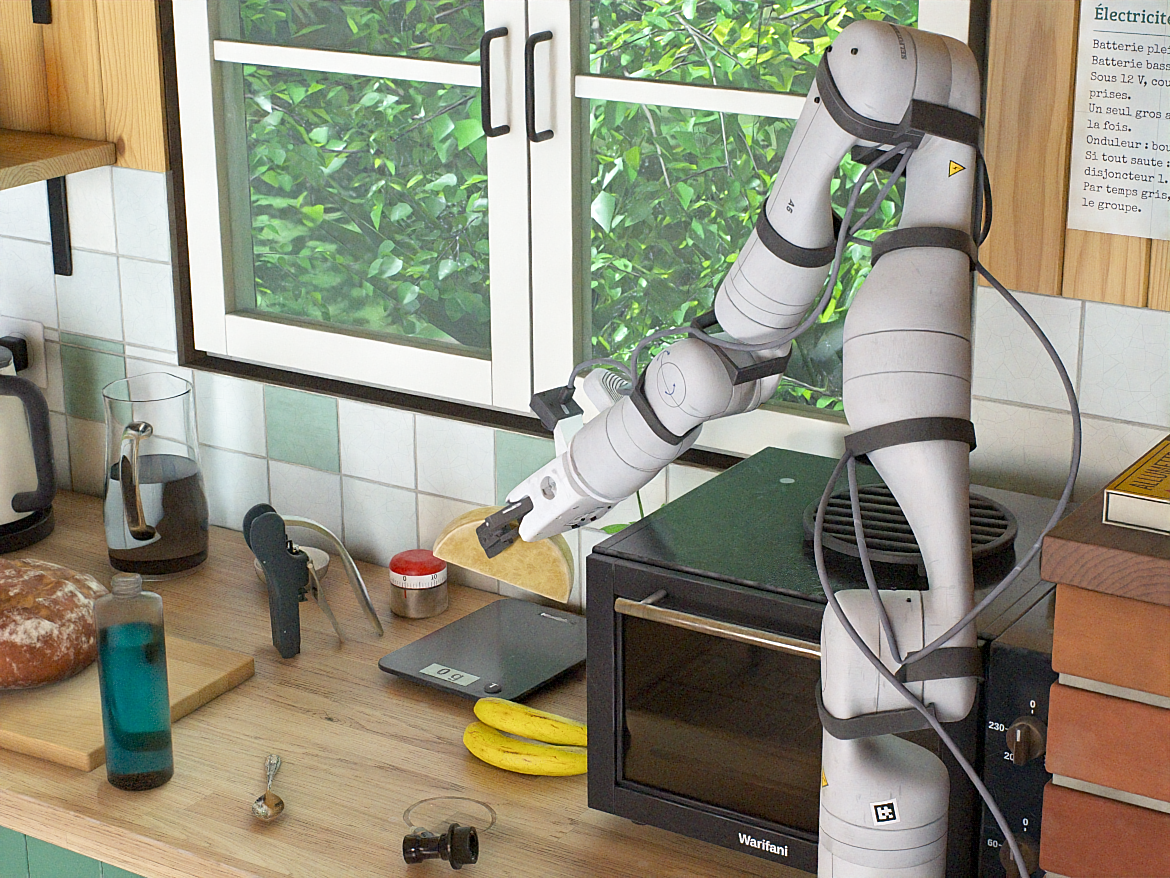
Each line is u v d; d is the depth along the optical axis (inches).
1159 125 75.82
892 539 73.00
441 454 96.98
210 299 102.32
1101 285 78.54
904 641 60.46
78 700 85.29
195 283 102.56
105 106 102.17
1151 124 75.96
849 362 63.27
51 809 78.91
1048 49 77.25
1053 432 81.07
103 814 78.23
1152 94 75.66
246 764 81.82
